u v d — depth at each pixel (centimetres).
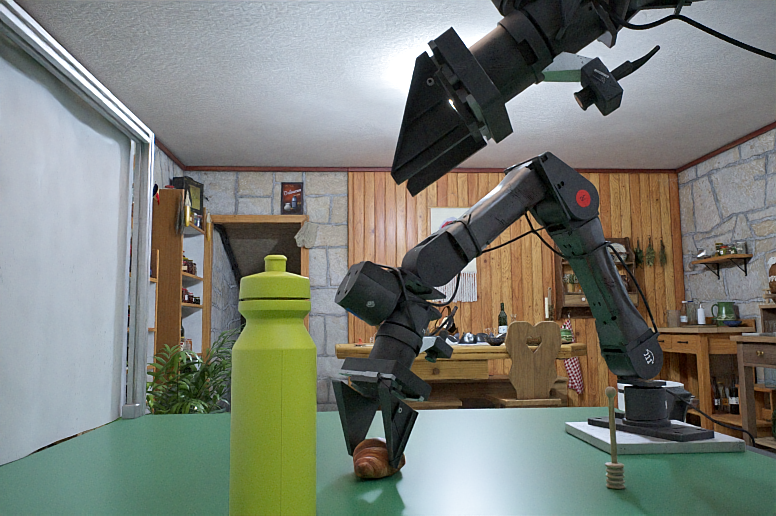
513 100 397.3
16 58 90.0
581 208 91.3
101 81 360.0
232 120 430.2
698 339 469.9
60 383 103.8
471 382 508.6
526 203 89.6
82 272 111.9
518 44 50.2
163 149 485.8
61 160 103.8
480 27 299.3
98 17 285.9
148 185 134.8
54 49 94.0
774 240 449.3
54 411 101.3
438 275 83.5
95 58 329.2
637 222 573.3
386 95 386.4
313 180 560.5
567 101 400.0
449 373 369.8
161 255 460.7
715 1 277.2
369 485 71.8
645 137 479.4
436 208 561.5
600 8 49.0
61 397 104.1
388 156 525.7
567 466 80.3
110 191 123.0
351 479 74.7
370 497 66.8
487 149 507.8
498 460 84.3
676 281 569.5
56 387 102.1
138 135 130.2
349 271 83.0
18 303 89.2
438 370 365.8
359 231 555.7
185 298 485.7
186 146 490.8
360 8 280.2
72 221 108.5
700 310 500.3
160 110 408.9
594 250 93.1
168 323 455.8
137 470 80.5
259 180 557.3
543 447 92.8
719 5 280.8
